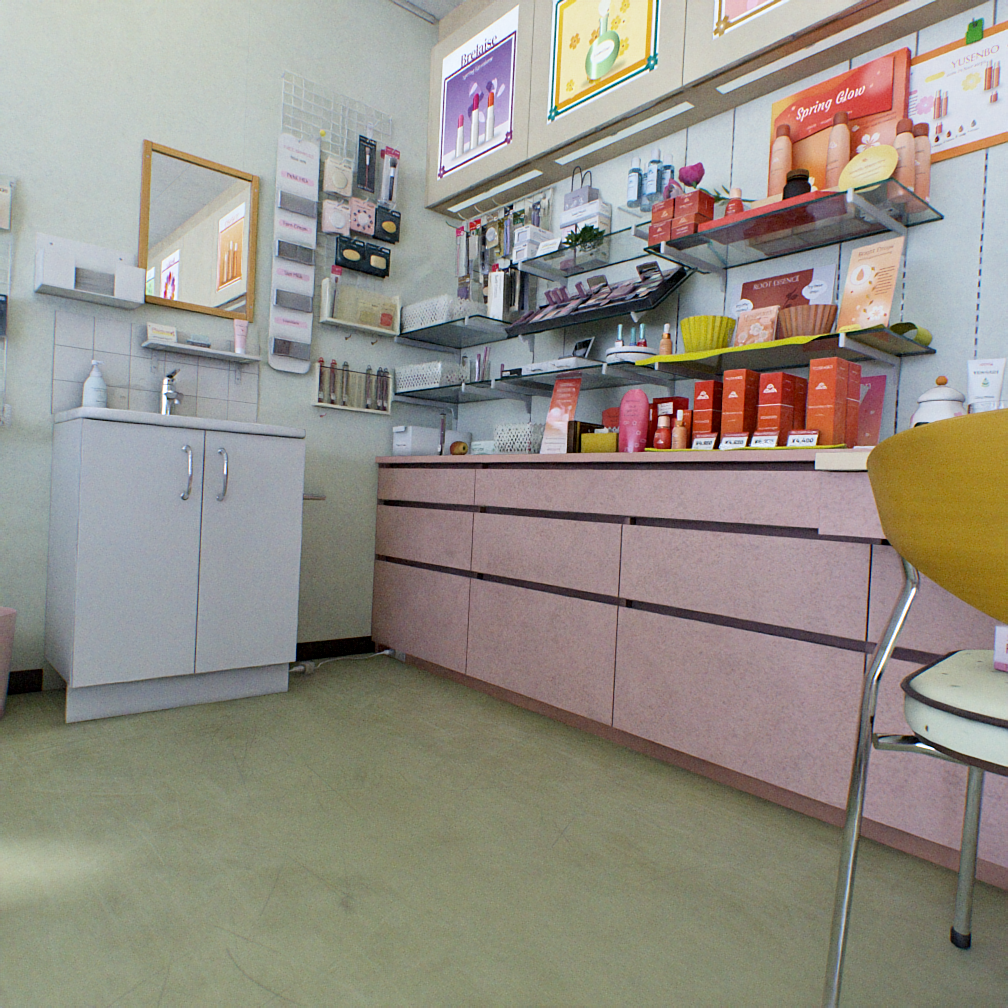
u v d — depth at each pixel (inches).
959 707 29.63
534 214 102.16
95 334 85.85
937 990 38.61
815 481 59.22
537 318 92.88
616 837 54.28
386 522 108.88
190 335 90.76
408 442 108.32
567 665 79.71
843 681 57.06
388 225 107.65
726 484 65.42
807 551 59.56
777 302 76.36
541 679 82.74
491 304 102.12
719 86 77.68
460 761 68.10
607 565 75.77
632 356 79.55
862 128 69.34
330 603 107.07
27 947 38.52
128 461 74.19
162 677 79.02
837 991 32.13
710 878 48.99
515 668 86.13
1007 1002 37.94
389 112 110.09
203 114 92.88
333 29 103.76
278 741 71.07
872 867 51.62
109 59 85.87
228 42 94.52
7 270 79.90
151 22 88.60
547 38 94.04
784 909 45.66
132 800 56.58
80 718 74.10
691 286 85.19
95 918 41.30
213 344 94.59
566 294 92.74
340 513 107.52
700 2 76.33
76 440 73.46
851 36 68.51
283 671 87.89
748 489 63.76
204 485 79.13
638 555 72.73
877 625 55.25
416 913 43.28
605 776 66.14
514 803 59.39
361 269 105.78
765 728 61.90
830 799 57.57
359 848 50.75
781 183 72.84
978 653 39.27
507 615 87.49
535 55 95.71
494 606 89.37
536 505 84.20
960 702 29.78
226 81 94.55
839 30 67.69
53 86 82.39
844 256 71.70
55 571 79.93
